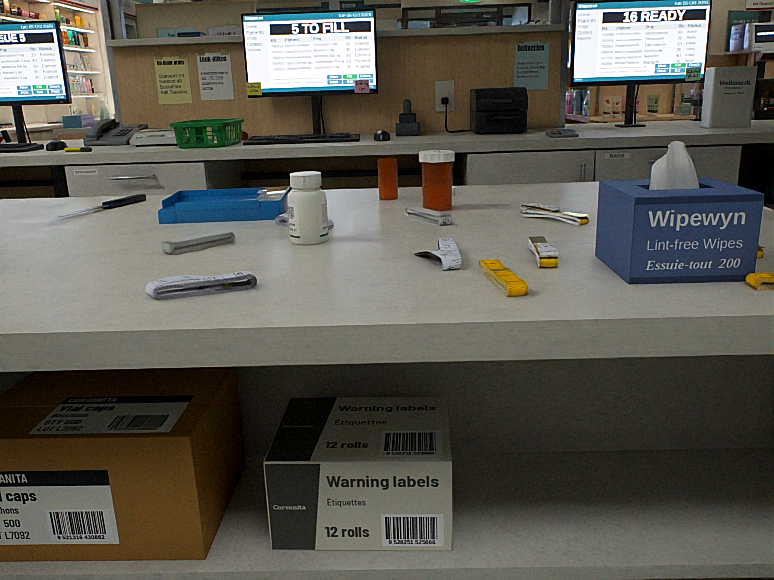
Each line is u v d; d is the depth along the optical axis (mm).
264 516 830
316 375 954
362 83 2790
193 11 8562
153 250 893
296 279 734
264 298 671
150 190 2471
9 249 927
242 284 705
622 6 2693
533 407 962
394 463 729
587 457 936
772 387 947
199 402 789
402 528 751
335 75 2784
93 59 7817
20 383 859
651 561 731
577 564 730
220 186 2646
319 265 789
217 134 2490
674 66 2752
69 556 759
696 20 2702
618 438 973
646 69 2757
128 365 602
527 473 903
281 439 783
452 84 2908
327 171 3030
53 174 2610
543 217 1023
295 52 2762
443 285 694
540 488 868
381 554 756
